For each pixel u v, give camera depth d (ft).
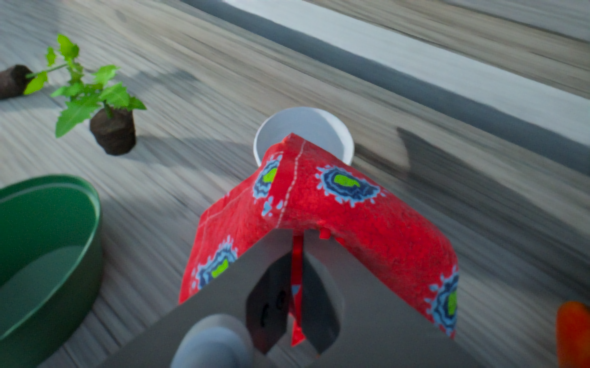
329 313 0.345
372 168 1.136
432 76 1.148
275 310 0.371
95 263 0.754
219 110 1.364
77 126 1.238
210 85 1.481
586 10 0.215
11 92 1.283
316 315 0.368
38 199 0.811
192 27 1.354
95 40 1.716
